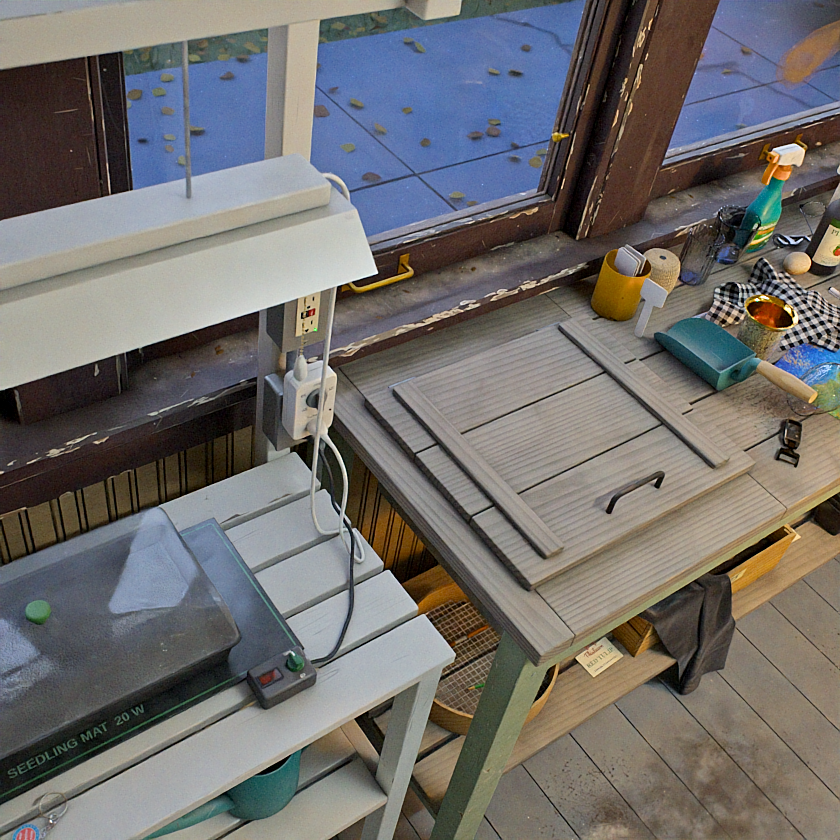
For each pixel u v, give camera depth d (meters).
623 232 1.886
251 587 1.350
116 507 1.562
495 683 1.424
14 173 1.093
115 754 1.167
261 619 1.318
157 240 0.857
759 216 1.945
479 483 1.429
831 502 2.360
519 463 1.481
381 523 2.097
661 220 1.936
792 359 1.781
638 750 2.154
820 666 2.378
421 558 2.322
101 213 0.850
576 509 1.432
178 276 0.863
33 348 0.800
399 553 2.238
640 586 1.376
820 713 2.286
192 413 1.430
